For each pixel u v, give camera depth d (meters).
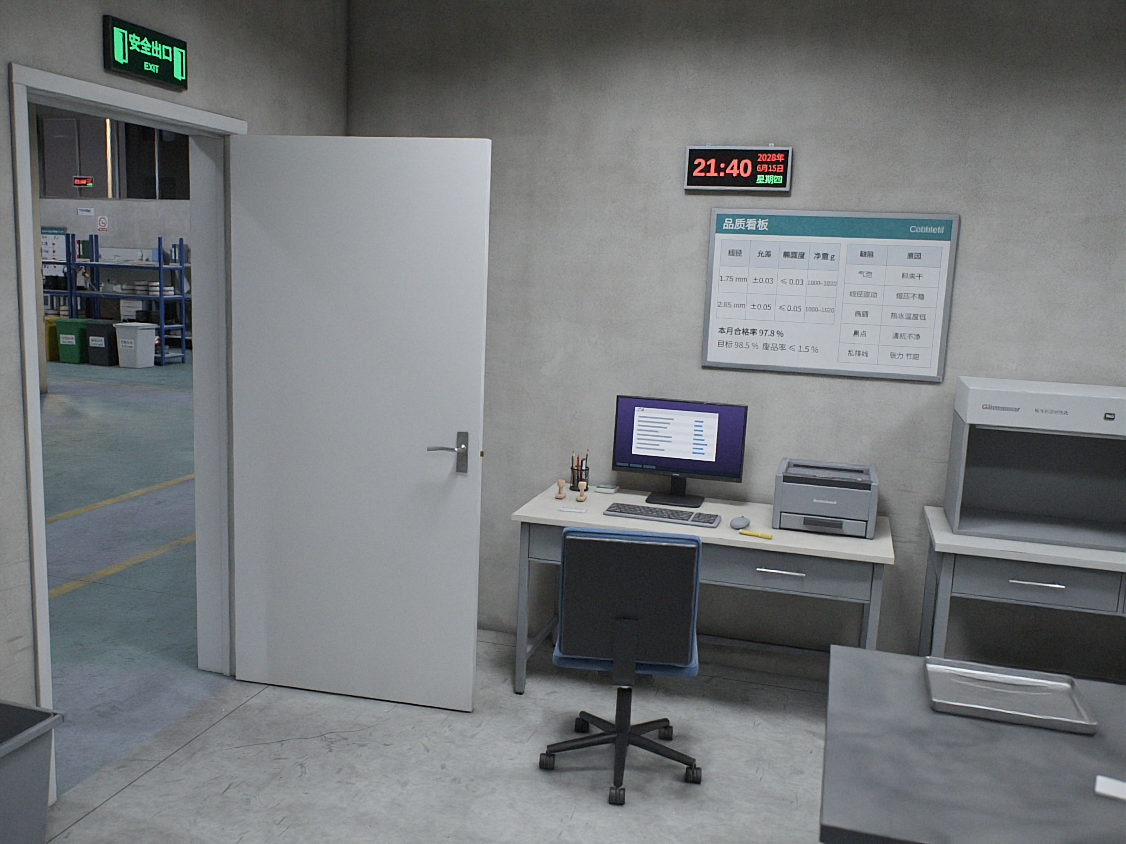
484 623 4.642
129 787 3.176
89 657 4.154
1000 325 3.843
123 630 4.458
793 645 4.248
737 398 4.165
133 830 2.945
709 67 4.009
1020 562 3.411
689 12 4.000
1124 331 3.727
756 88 3.970
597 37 4.116
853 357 3.998
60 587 4.976
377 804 3.137
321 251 3.639
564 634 3.132
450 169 3.492
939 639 3.519
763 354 4.096
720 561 3.664
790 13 3.895
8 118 2.708
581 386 4.348
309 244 3.645
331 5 4.269
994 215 3.794
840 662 2.225
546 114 4.221
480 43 4.257
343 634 3.852
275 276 3.692
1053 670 3.968
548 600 4.535
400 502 3.719
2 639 2.839
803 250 3.994
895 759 1.791
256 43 3.771
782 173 3.954
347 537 3.787
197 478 3.953
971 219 3.819
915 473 4.009
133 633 4.429
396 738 3.570
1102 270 3.719
